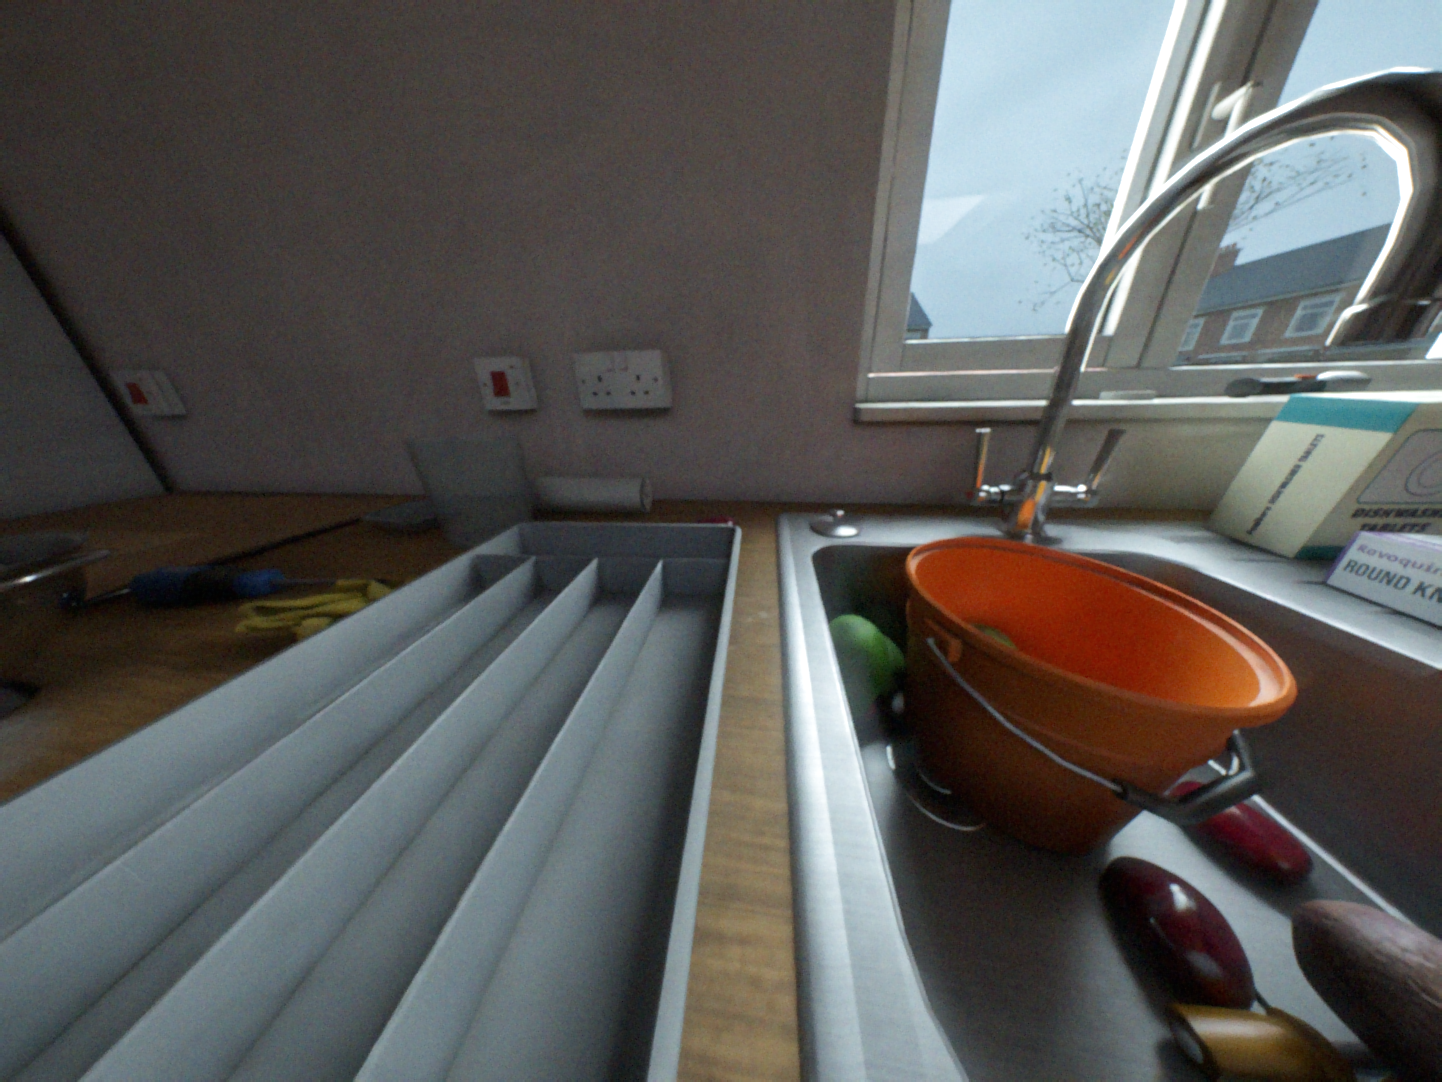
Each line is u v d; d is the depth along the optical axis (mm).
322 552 405
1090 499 384
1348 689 243
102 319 599
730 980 103
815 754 165
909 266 540
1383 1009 149
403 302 526
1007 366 572
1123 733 189
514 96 421
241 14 425
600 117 418
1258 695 185
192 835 117
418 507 529
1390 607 274
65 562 201
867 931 111
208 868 120
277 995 97
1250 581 303
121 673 227
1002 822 258
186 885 116
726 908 118
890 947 107
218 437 659
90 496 620
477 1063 90
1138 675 276
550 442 578
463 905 93
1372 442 302
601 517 505
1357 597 287
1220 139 455
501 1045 92
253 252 527
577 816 142
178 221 524
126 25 444
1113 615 296
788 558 360
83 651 248
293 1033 95
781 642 242
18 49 469
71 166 515
